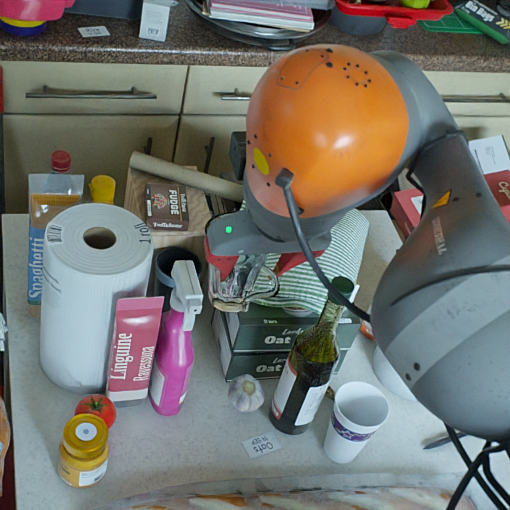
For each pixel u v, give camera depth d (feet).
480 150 6.462
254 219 2.556
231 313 4.255
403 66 2.279
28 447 3.860
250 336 4.139
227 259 2.888
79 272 3.536
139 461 3.924
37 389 4.089
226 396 4.286
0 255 5.871
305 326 4.161
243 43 5.681
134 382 3.974
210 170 6.440
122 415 4.082
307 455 4.133
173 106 5.916
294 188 2.194
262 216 2.489
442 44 6.245
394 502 3.843
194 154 6.281
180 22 5.709
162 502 3.632
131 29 5.521
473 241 1.958
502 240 1.983
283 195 2.270
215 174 6.483
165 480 3.882
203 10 5.302
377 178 2.196
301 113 2.044
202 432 4.105
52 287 3.682
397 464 4.202
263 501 3.724
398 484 4.120
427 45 6.186
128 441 3.987
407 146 2.227
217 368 4.400
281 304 4.114
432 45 6.202
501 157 6.509
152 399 4.104
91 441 3.610
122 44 5.373
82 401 3.931
